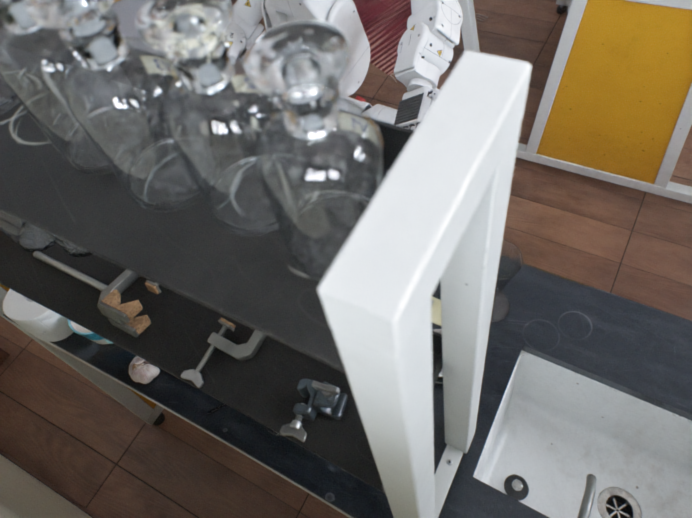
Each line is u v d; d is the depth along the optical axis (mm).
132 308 722
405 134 394
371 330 257
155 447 1855
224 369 711
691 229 2045
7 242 877
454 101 306
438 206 268
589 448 1134
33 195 456
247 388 693
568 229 2110
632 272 1981
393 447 414
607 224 2100
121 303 788
